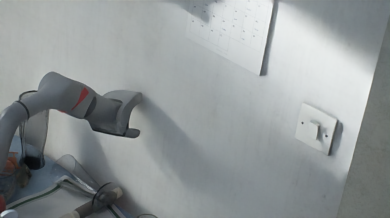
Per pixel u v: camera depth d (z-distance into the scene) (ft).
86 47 7.290
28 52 7.851
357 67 5.566
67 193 7.527
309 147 6.039
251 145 6.397
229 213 6.783
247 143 6.417
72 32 7.348
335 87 5.730
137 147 7.266
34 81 7.932
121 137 7.363
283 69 5.971
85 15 7.167
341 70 5.655
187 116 6.748
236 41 6.143
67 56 7.497
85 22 7.195
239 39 6.118
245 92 6.270
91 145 7.674
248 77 6.205
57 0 7.345
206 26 6.286
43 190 7.519
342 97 5.718
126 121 6.780
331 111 5.814
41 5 7.510
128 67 7.020
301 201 6.248
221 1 6.119
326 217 6.140
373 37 5.417
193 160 6.862
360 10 5.417
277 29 5.895
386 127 4.950
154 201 7.344
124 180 7.522
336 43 5.614
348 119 5.743
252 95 6.234
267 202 6.474
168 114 6.884
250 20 5.999
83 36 7.270
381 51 4.822
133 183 7.453
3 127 5.672
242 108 6.339
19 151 7.953
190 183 6.972
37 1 7.529
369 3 5.358
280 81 6.022
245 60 6.143
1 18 7.959
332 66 5.692
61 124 7.869
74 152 7.874
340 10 5.514
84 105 6.330
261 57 6.038
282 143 6.191
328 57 5.690
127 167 7.438
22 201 7.359
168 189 7.174
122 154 7.427
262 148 6.334
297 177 6.200
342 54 5.610
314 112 5.873
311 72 5.821
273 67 6.024
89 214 7.254
